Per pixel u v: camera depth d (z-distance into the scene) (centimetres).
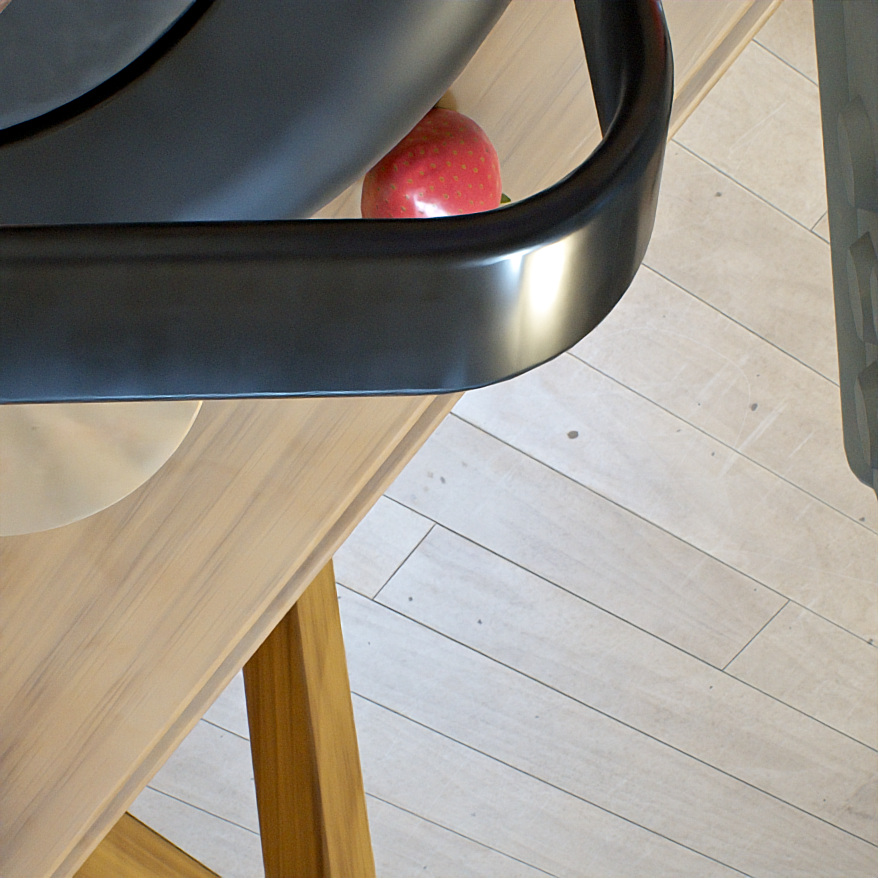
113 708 51.0
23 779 52.2
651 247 156.2
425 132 40.6
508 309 22.1
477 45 30.7
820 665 183.1
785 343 162.5
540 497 169.0
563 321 22.6
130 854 81.9
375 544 170.2
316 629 98.5
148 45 29.2
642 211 22.9
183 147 30.1
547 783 188.2
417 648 177.2
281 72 29.5
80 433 43.1
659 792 190.4
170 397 22.2
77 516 44.3
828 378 164.8
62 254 21.1
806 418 167.0
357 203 43.5
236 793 185.3
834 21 7.9
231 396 22.3
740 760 189.0
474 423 164.1
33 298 21.3
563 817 191.0
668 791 190.4
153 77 29.4
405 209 40.3
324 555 50.5
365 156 31.1
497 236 21.7
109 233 21.3
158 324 21.6
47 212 30.5
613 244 22.6
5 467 43.4
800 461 169.5
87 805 52.9
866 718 187.5
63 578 48.5
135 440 43.3
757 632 180.0
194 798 185.2
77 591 48.8
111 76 29.4
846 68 8.0
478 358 22.4
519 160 43.2
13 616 49.0
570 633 177.9
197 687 50.9
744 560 175.1
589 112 42.7
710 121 150.4
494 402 163.1
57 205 30.4
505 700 181.7
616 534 172.0
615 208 22.3
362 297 21.7
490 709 182.2
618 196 22.3
